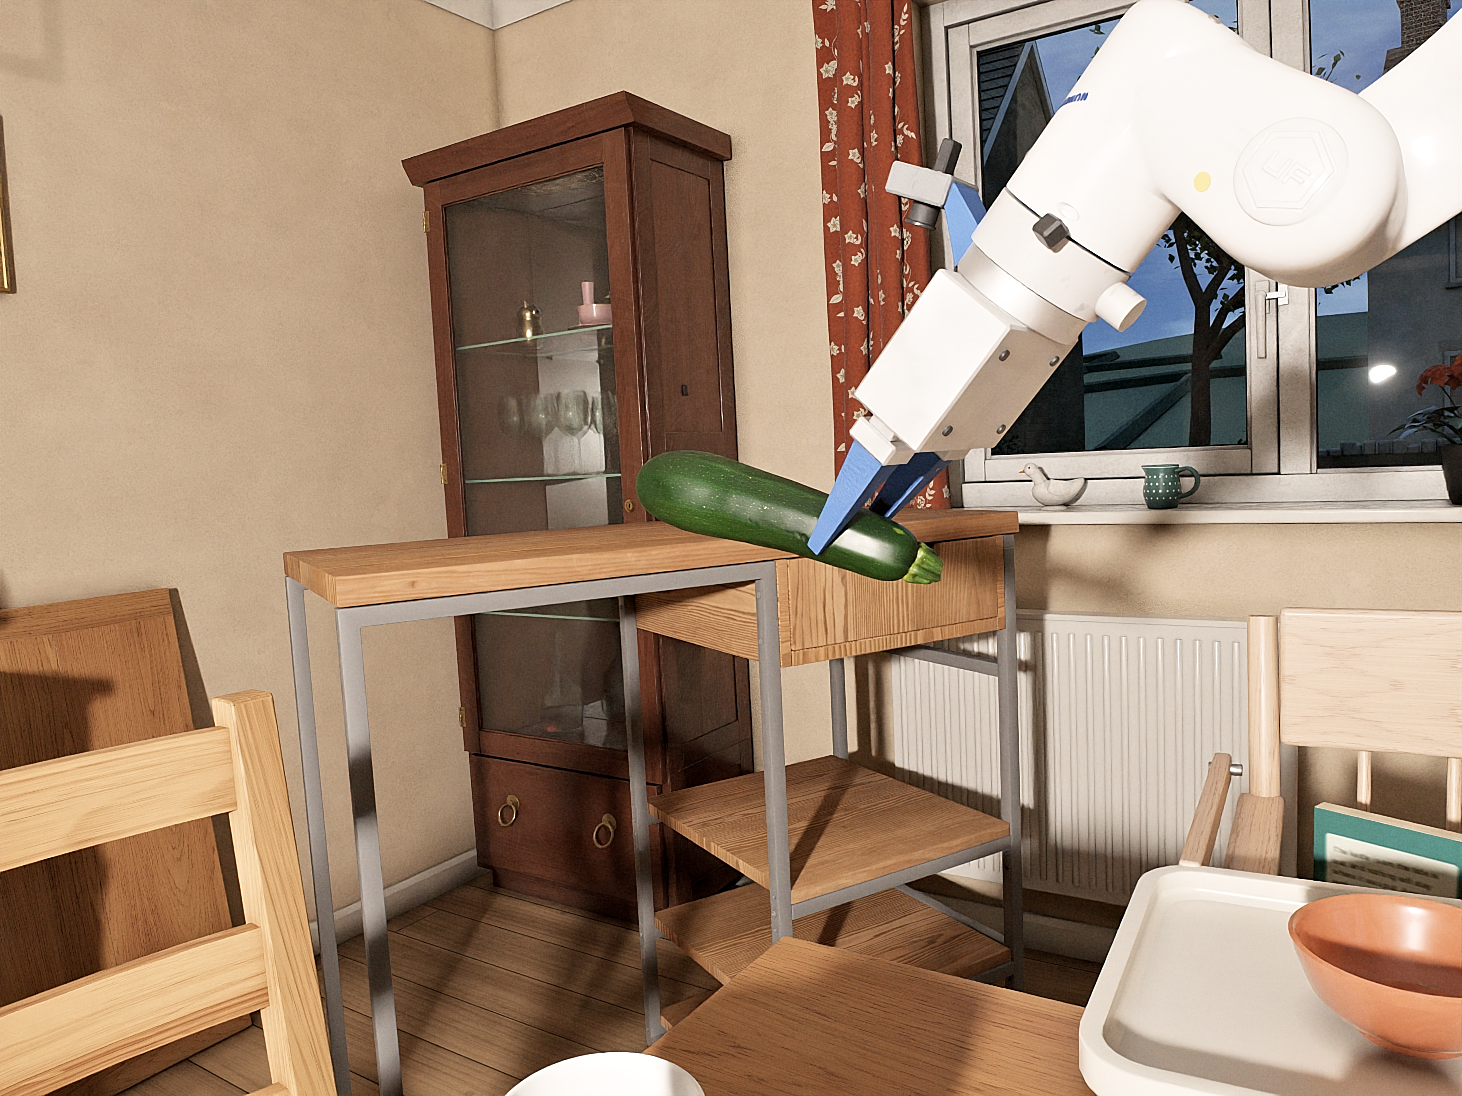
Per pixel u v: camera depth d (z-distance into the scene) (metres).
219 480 2.143
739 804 1.814
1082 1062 0.526
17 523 1.818
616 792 2.313
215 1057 1.911
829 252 2.175
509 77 2.777
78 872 1.804
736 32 2.378
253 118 2.199
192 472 2.093
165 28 2.033
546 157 2.241
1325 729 0.918
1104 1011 0.550
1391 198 0.382
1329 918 0.590
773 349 2.409
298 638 1.539
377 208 2.475
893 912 1.838
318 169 2.337
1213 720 1.882
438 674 2.642
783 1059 0.576
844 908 1.866
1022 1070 0.552
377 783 2.482
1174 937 0.663
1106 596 2.045
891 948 1.704
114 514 1.962
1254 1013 0.569
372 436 2.469
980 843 1.626
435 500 2.633
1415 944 0.579
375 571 1.154
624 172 2.128
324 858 1.571
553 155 2.229
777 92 2.336
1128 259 0.468
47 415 1.859
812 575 1.432
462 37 2.697
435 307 2.479
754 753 2.552
